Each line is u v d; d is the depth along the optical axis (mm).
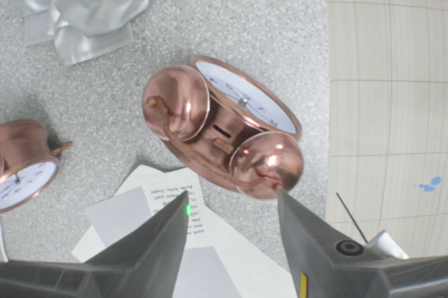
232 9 272
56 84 312
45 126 328
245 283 352
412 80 1087
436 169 1168
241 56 283
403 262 52
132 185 330
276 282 347
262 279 347
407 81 1091
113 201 341
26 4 267
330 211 1277
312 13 264
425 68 1065
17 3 276
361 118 1156
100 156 329
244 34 277
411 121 1131
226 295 360
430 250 1276
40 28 295
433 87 1079
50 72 309
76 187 345
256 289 353
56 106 319
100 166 332
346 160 1209
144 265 75
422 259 51
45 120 326
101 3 262
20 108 326
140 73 298
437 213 1221
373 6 1030
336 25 1072
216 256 345
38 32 296
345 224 1286
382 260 66
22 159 244
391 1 1014
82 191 345
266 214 324
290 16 267
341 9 1052
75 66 304
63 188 348
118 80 303
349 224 1284
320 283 76
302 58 277
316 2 261
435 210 1218
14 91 321
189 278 359
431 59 1051
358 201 1250
